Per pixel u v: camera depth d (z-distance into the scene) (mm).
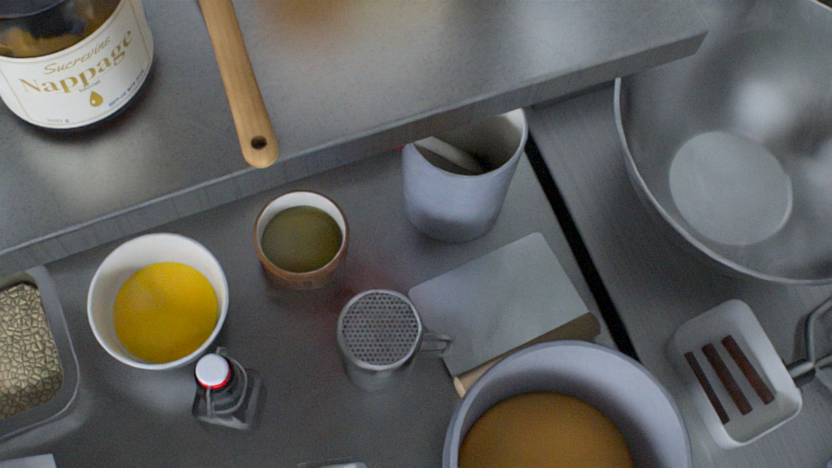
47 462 835
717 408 896
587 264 980
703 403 909
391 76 495
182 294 889
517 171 996
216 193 475
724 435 897
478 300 931
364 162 988
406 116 486
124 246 864
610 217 982
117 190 459
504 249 958
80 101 441
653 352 927
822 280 809
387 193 976
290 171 485
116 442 856
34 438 851
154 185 462
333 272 913
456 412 772
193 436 864
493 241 962
